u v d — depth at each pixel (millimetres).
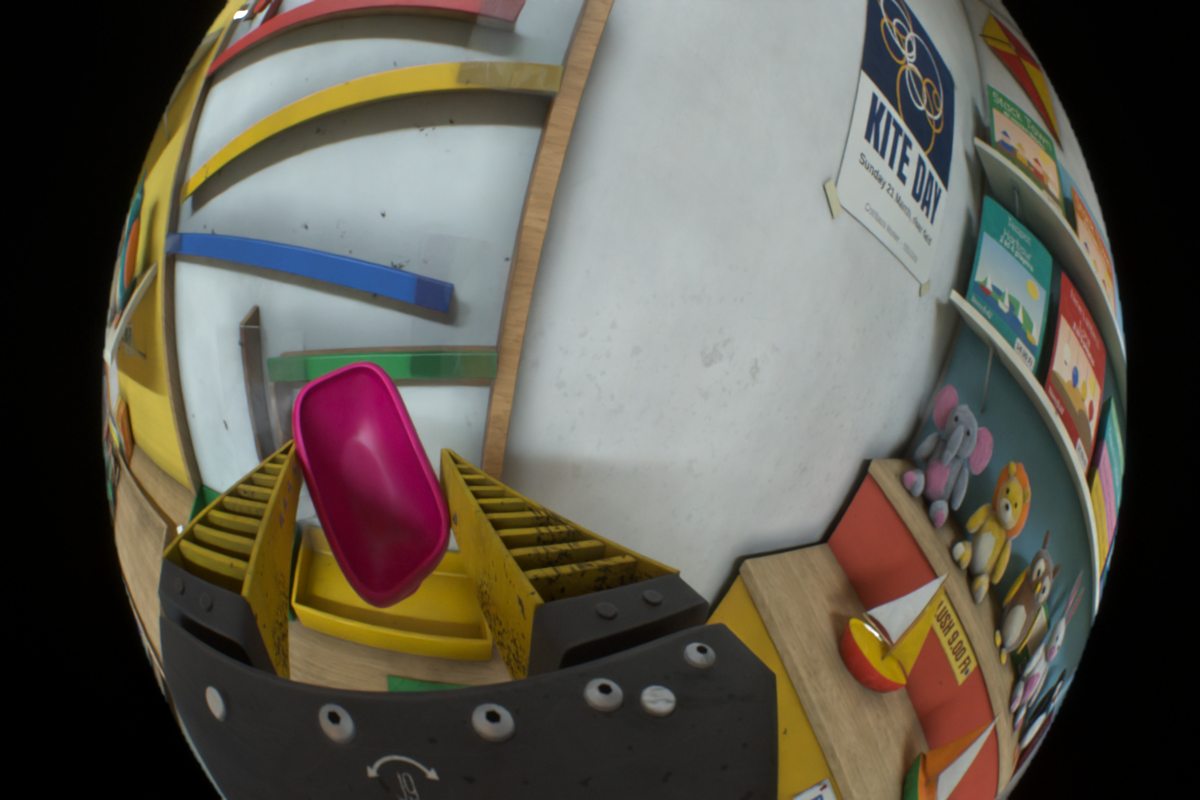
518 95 270
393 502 138
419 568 119
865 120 356
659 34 278
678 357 460
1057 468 262
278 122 157
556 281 379
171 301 148
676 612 82
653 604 83
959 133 383
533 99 276
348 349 322
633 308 415
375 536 129
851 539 705
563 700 50
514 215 323
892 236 459
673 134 335
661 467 536
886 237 457
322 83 186
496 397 362
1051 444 297
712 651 65
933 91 329
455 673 397
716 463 565
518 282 318
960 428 514
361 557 117
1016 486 354
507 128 283
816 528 779
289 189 224
